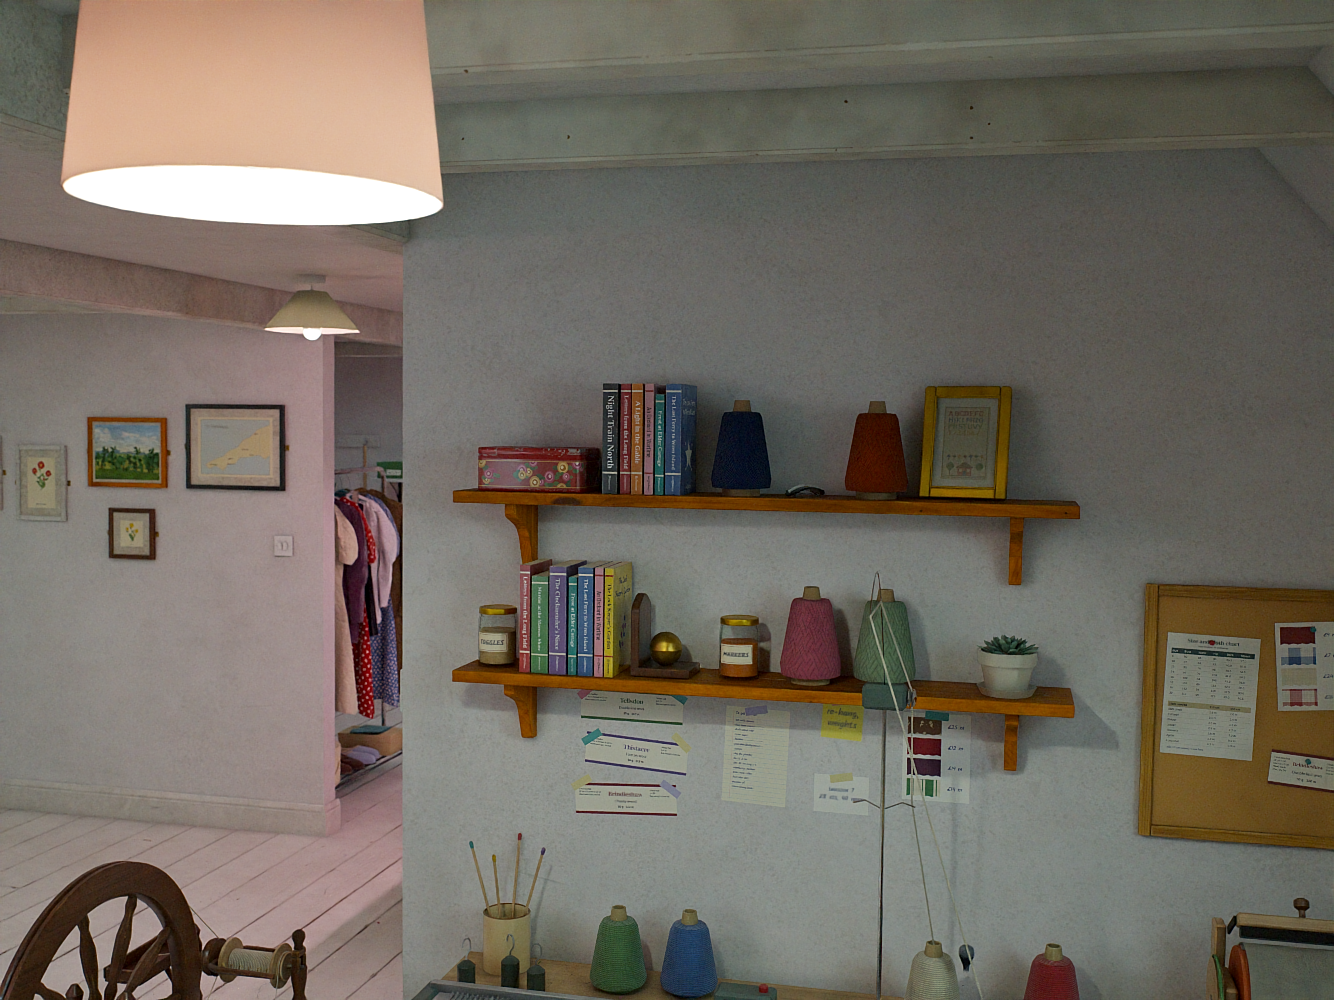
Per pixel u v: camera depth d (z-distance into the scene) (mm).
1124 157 2399
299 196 1290
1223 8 1394
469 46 1585
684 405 2484
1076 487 2445
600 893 2692
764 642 2591
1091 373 2429
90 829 5930
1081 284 2426
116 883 2353
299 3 1019
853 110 2027
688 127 2086
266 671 5910
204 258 4350
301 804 5893
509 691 2580
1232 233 2363
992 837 2509
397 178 1070
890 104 2014
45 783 6189
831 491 2548
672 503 2455
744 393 2577
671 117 2092
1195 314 2384
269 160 1005
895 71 1942
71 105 1067
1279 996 2100
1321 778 2360
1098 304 2421
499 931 2611
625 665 2596
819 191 2526
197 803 6002
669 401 2464
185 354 5928
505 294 2678
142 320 5969
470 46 1584
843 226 2519
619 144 2113
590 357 2644
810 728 2578
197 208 1262
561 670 2532
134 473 6002
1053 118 1961
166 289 4681
